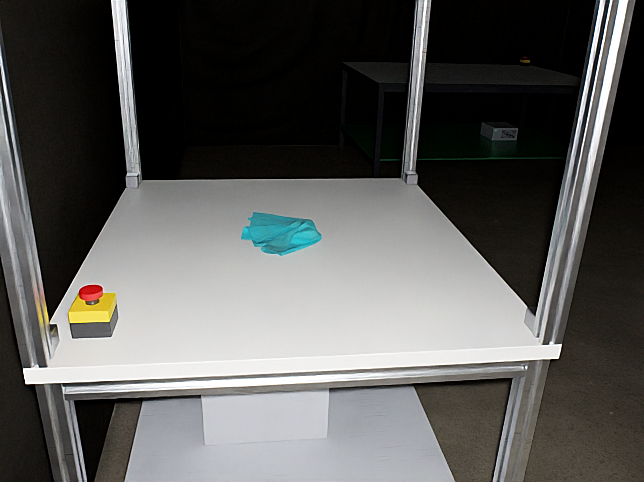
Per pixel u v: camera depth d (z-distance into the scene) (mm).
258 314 1126
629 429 2012
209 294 1193
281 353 1007
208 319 1103
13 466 1116
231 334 1058
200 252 1381
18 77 1200
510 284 3018
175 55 4636
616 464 1856
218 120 5389
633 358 2420
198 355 994
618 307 2824
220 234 1486
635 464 1858
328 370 1015
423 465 1516
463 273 1321
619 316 2743
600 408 2114
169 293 1191
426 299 1203
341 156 5265
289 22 5150
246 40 5157
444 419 2037
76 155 1640
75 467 1039
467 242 1489
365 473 1485
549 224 3844
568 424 2029
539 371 1091
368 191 1846
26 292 890
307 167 4901
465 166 5092
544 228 3774
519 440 1151
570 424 2030
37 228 1299
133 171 1837
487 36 5443
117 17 1654
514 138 5045
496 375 1079
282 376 1020
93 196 1828
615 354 2444
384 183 1929
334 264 1344
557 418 2058
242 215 1615
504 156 4522
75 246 1607
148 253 1366
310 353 1010
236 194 1778
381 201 1761
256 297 1188
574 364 2368
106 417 1918
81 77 1711
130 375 969
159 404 1705
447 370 1073
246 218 1595
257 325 1089
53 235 1413
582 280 3087
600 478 1800
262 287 1229
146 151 2973
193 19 5029
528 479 1790
